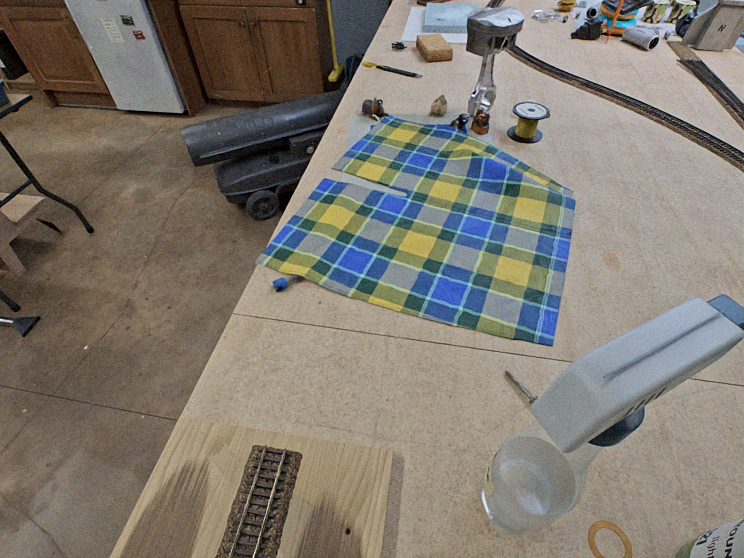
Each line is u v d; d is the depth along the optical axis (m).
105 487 1.297
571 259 0.512
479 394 0.392
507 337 0.434
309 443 0.352
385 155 0.679
